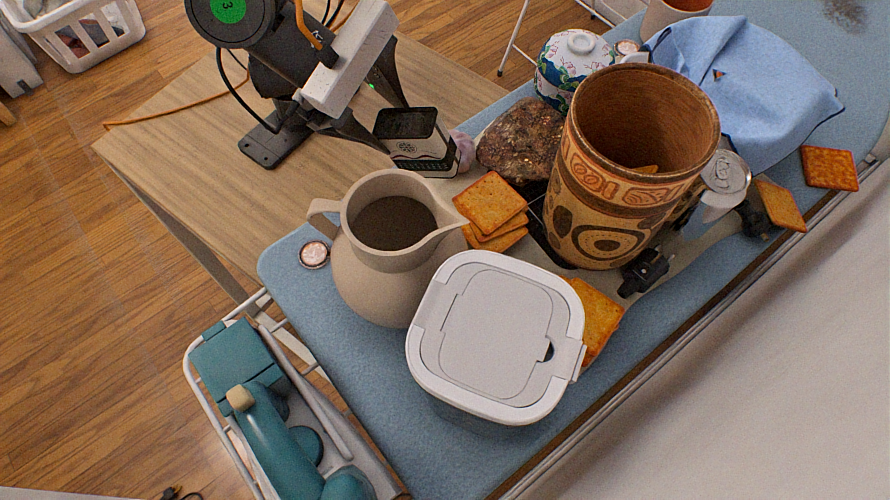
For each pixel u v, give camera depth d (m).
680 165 0.528
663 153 0.555
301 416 0.541
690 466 0.269
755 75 0.625
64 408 1.443
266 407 0.432
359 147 0.777
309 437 0.519
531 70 1.946
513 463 0.535
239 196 0.745
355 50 0.386
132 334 1.534
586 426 1.255
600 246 0.552
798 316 0.407
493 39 2.020
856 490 0.126
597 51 0.649
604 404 1.418
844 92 0.737
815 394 0.214
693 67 0.642
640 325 0.594
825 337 0.283
